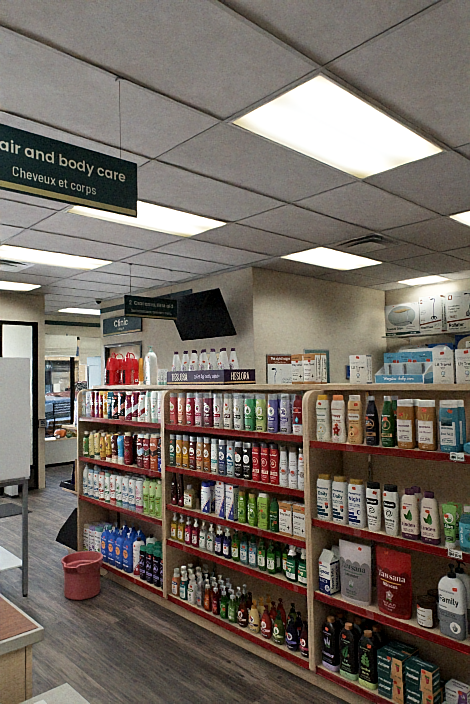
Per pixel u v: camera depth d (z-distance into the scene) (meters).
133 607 3.624
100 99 2.405
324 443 2.611
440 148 2.982
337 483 2.570
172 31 1.946
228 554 3.131
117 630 3.297
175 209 3.973
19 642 1.386
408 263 6.122
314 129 2.731
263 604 3.034
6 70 2.167
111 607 3.631
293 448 2.790
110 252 5.302
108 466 4.114
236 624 3.085
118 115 2.554
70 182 2.049
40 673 2.829
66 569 3.752
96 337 10.814
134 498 3.891
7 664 1.382
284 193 3.693
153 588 3.646
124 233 4.622
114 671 2.834
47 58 2.092
